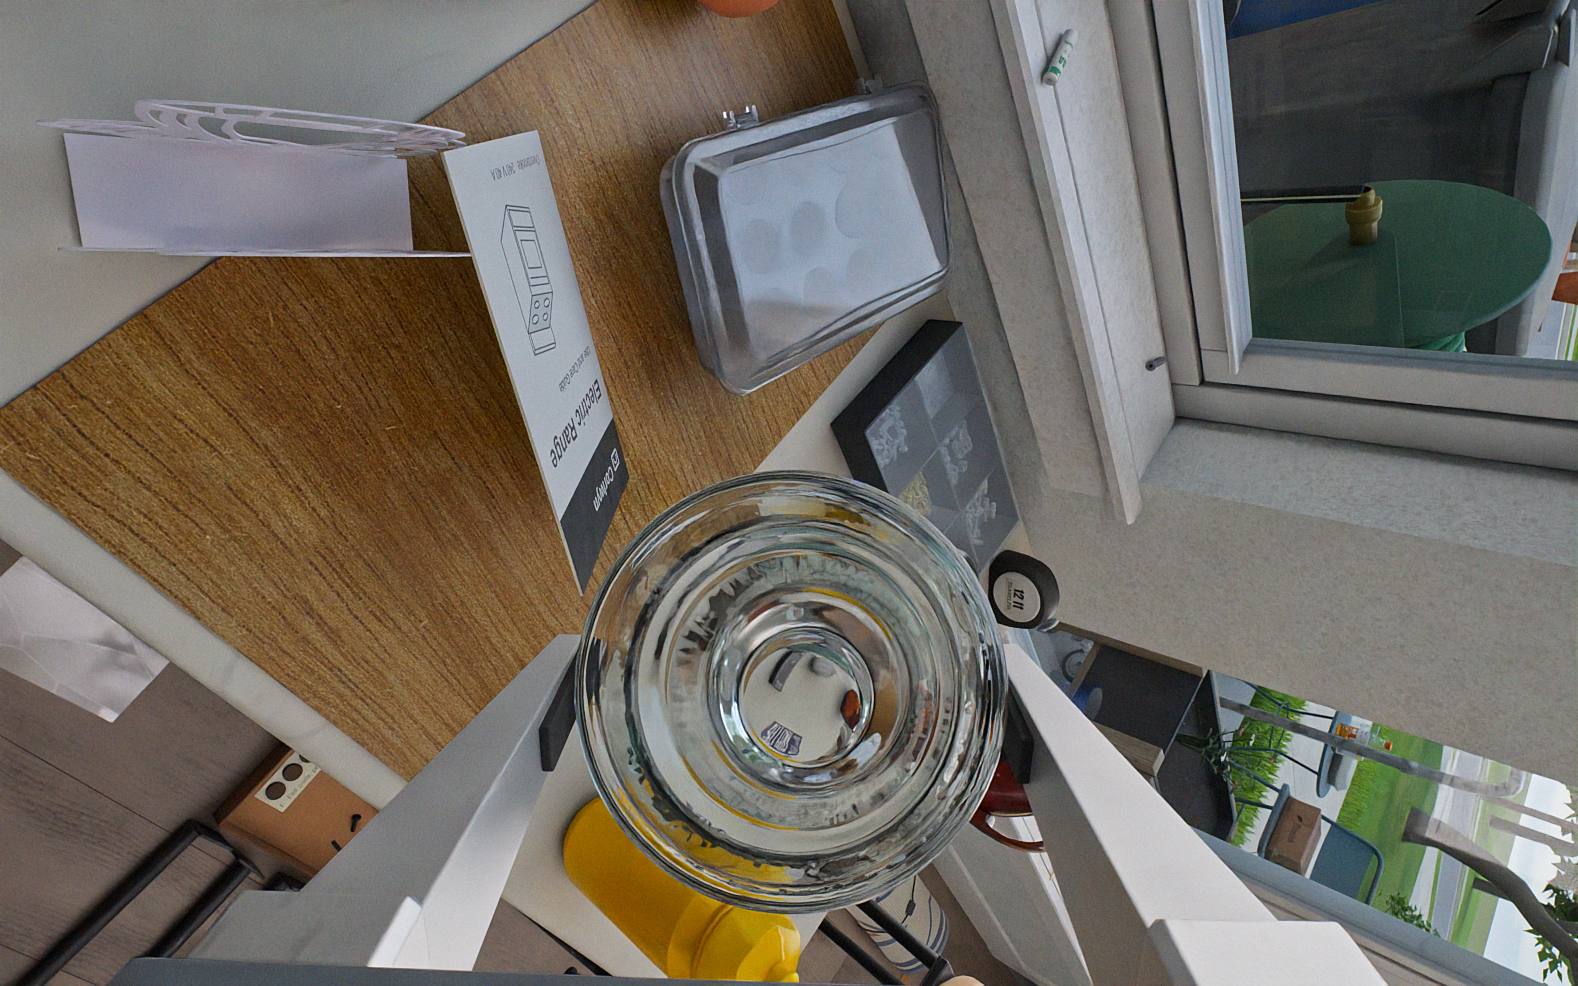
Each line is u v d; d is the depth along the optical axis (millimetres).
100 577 376
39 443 351
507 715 136
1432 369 690
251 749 1133
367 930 87
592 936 622
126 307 364
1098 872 107
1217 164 665
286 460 419
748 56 571
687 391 588
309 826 1204
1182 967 84
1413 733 856
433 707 498
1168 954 86
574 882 570
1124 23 641
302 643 440
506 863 123
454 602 496
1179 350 822
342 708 461
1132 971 96
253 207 388
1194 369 827
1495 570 665
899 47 663
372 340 437
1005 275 743
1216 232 699
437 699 499
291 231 400
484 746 127
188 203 371
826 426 698
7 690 940
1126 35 646
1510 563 652
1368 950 1467
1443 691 790
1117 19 642
